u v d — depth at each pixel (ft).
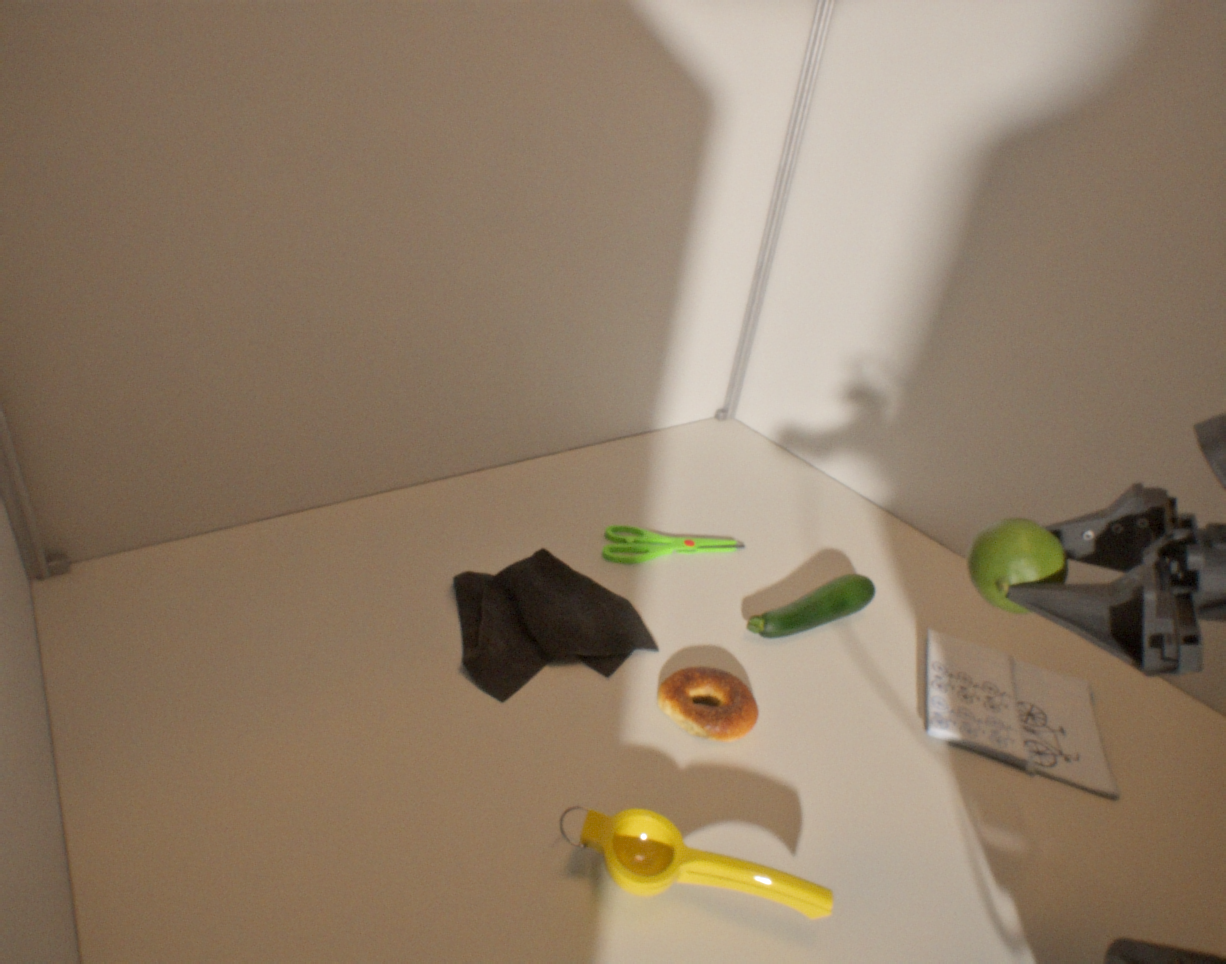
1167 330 2.922
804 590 3.401
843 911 2.120
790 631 3.042
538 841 2.188
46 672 2.478
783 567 3.535
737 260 4.312
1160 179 2.845
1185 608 1.454
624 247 3.795
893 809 2.439
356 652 2.734
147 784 2.182
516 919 1.987
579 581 3.048
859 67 3.715
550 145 3.288
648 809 2.327
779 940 2.027
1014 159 3.235
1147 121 2.843
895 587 3.509
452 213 3.176
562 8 3.027
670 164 3.713
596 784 2.382
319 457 3.360
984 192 3.362
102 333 2.628
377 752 2.379
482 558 3.306
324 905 1.955
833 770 2.546
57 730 2.298
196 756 2.282
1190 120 2.744
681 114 3.609
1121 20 2.847
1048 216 3.174
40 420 2.645
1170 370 2.940
